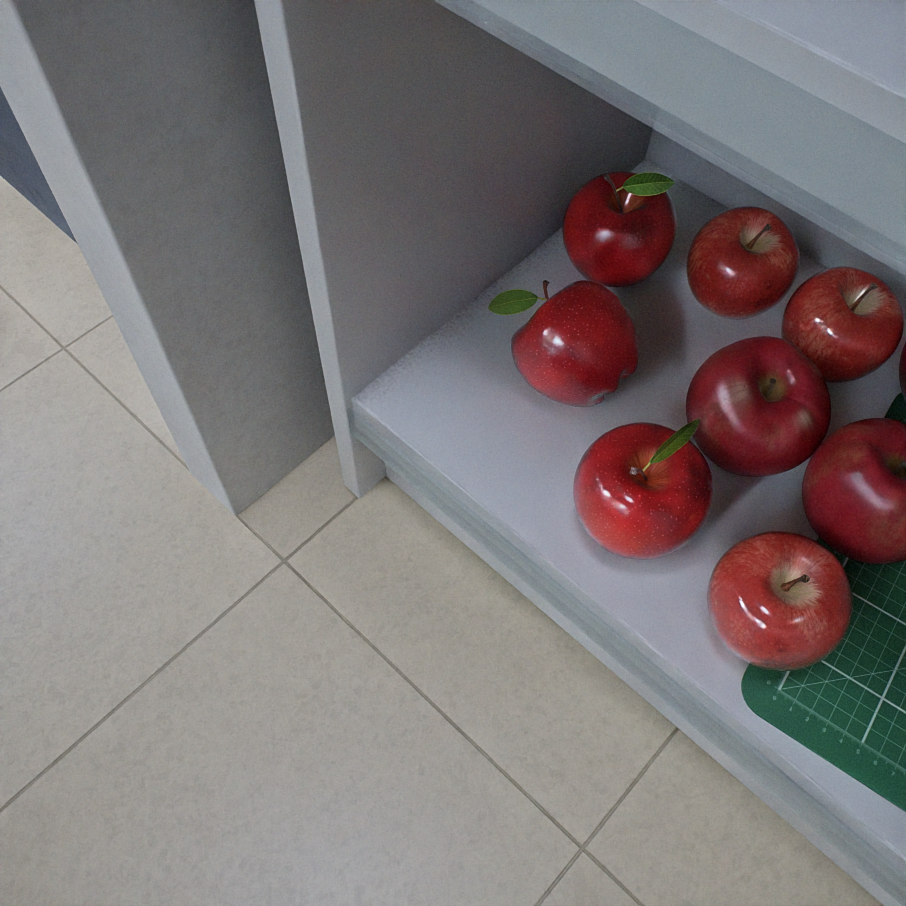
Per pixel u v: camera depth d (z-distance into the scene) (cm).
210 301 51.4
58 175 42.8
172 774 59.6
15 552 67.8
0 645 63.9
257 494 70.0
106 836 57.5
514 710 62.3
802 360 52.1
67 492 70.5
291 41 36.0
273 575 67.2
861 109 21.2
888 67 20.8
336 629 65.1
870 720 48.3
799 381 51.8
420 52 42.5
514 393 59.5
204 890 56.0
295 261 55.1
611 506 47.8
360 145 43.4
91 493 70.5
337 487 71.3
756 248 59.6
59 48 35.0
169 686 62.7
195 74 40.7
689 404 54.2
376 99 42.2
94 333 78.9
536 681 63.4
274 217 51.0
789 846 58.1
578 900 56.1
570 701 62.7
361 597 66.5
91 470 71.6
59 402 75.0
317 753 60.5
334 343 53.2
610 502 47.9
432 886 56.4
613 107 61.8
